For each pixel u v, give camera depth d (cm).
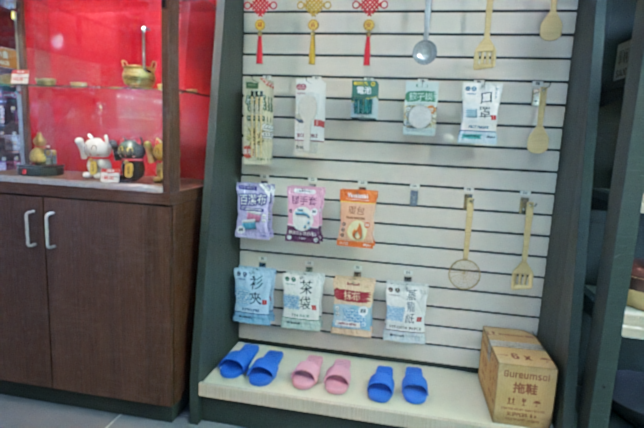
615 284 127.5
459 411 154.9
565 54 159.2
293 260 188.7
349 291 174.0
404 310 170.3
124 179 175.5
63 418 165.2
